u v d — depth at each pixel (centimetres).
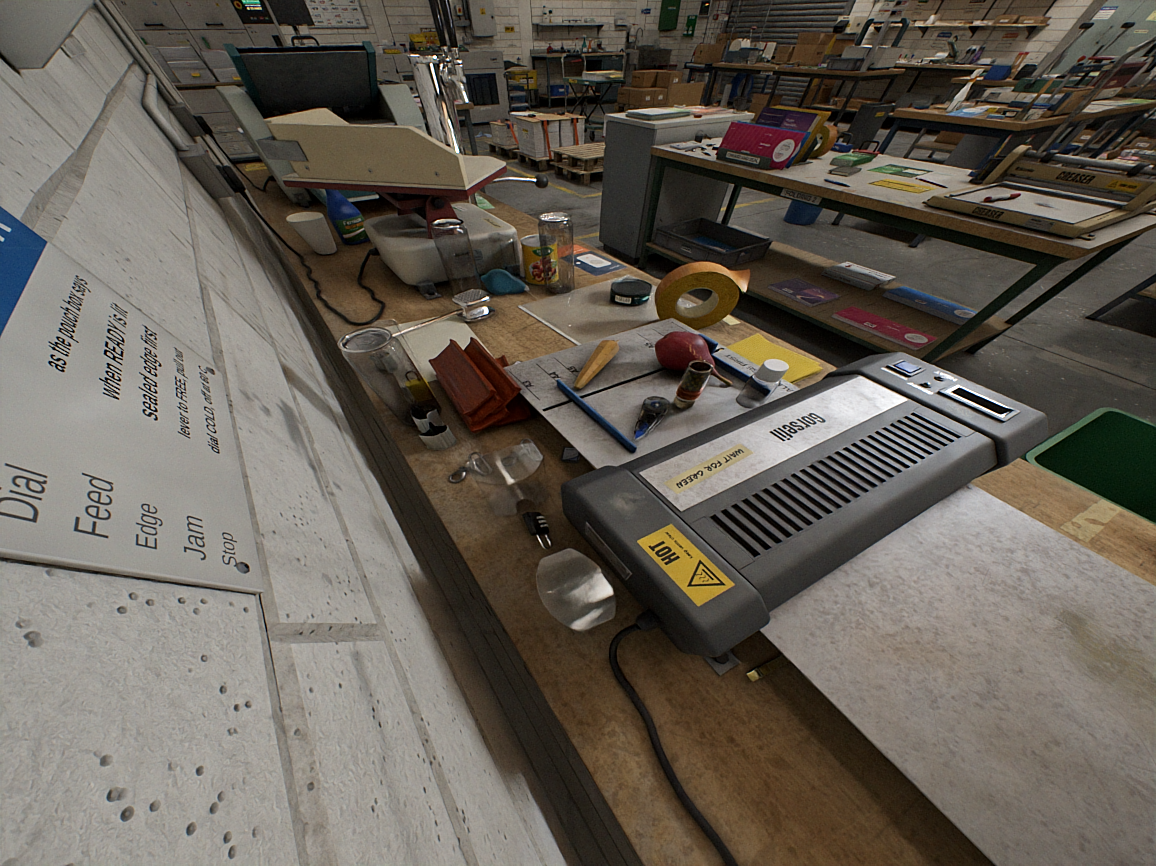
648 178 221.6
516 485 47.8
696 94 445.2
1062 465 107.7
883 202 138.8
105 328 17.0
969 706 27.5
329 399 57.1
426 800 17.4
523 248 78.3
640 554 28.7
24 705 7.6
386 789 15.5
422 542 53.8
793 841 26.8
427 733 21.5
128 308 19.9
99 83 49.5
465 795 20.9
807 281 210.2
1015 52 520.0
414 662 25.8
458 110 291.9
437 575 49.3
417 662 26.3
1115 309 226.9
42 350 13.0
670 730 31.1
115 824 7.7
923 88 603.3
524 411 54.4
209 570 13.7
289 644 15.6
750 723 31.4
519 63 631.9
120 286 21.5
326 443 40.2
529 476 48.7
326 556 23.8
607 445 44.7
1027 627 31.0
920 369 43.5
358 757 15.1
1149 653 29.7
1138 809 23.8
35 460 10.4
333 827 12.1
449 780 20.4
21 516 9.3
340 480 36.6
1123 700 27.7
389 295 81.9
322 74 101.5
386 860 13.2
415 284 81.0
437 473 49.1
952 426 38.2
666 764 29.2
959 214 128.0
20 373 11.7
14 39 25.6
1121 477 99.4
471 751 25.2
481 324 73.7
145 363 18.2
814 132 162.9
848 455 35.7
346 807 13.1
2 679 7.5
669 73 696.1
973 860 26.2
